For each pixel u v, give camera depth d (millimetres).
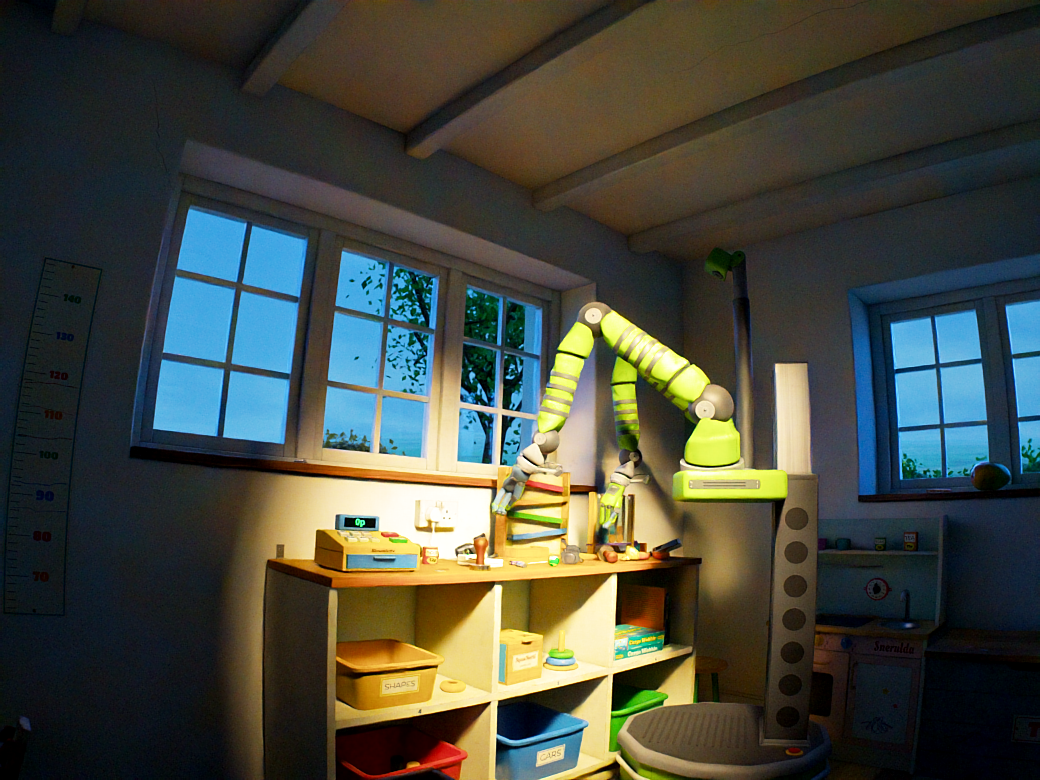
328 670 1337
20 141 1286
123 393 1456
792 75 1677
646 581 2483
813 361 2630
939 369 2466
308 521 1768
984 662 1572
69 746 1232
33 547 1260
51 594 1273
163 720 1408
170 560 1492
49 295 1338
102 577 1368
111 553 1392
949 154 1869
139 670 1392
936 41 1379
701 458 1657
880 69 1504
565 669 1911
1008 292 2246
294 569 1513
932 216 2291
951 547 2094
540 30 1582
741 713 1885
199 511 1561
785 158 2145
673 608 2371
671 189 2456
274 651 1558
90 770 1252
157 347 1727
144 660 1405
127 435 1454
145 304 1511
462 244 2381
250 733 1559
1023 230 2008
